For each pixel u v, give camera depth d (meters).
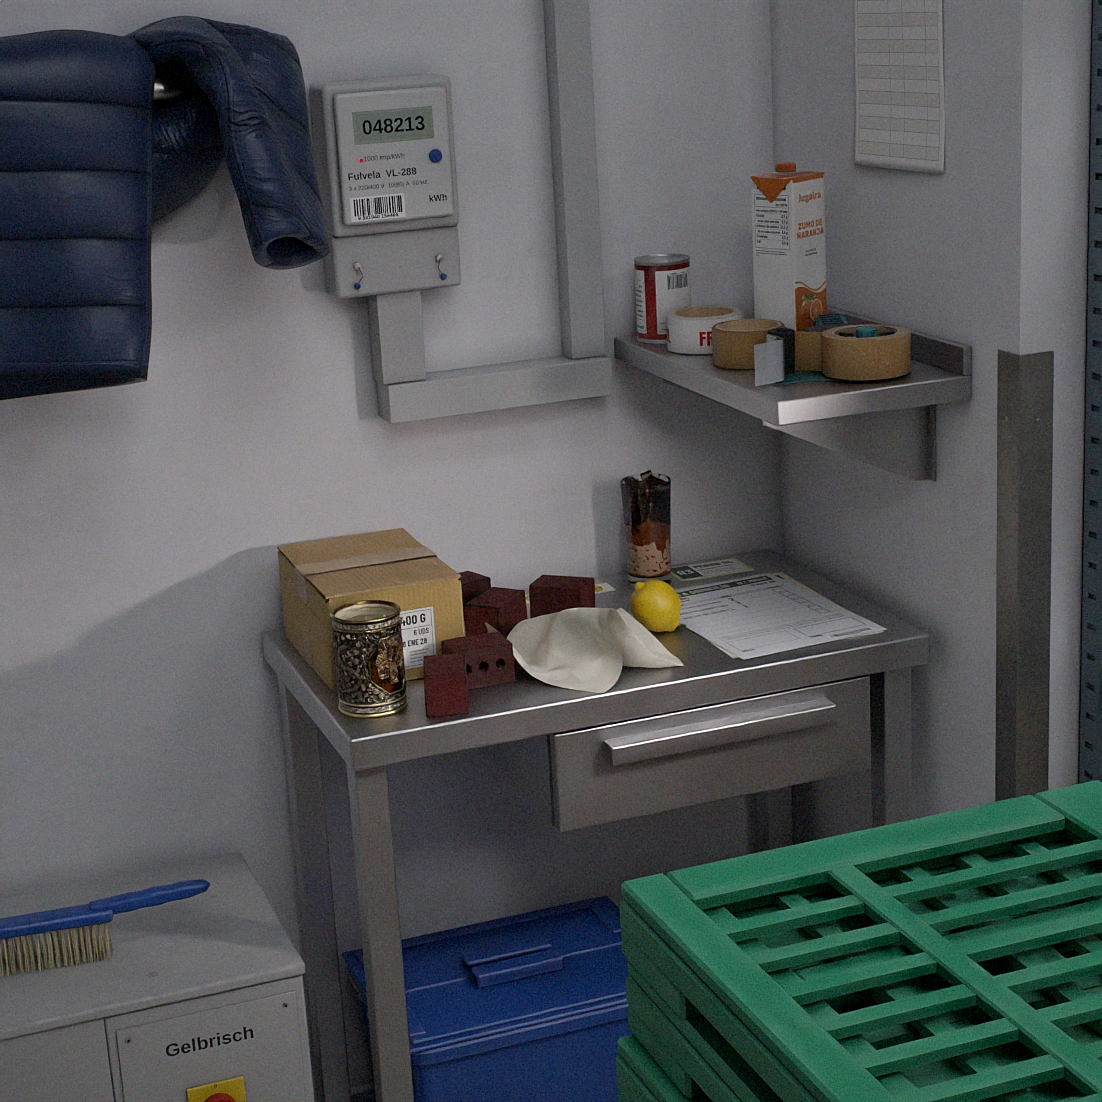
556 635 2.562
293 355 2.713
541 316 2.821
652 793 2.536
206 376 2.679
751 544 3.022
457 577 2.540
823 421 2.532
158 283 2.628
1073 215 2.354
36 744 2.718
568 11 2.688
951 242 2.477
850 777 2.943
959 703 2.621
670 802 2.548
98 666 2.722
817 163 2.766
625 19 2.761
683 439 2.942
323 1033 2.877
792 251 2.643
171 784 2.797
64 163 2.401
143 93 2.447
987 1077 0.556
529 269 2.799
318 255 2.536
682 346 2.691
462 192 2.740
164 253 2.622
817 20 2.708
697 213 2.866
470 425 2.823
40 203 2.401
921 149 2.505
